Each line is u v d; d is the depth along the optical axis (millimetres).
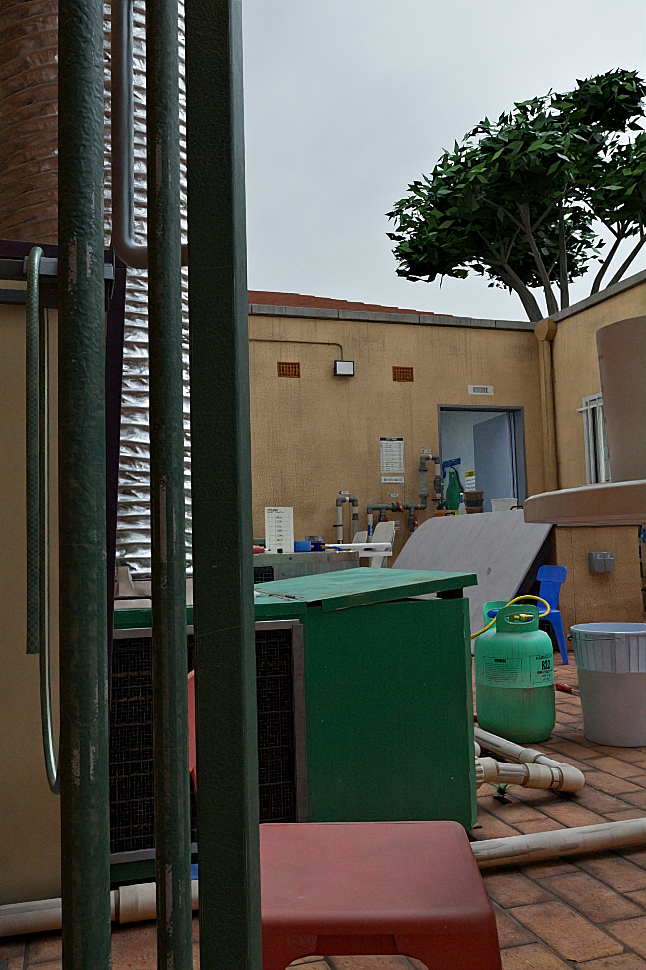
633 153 13475
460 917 854
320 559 2818
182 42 2124
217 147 484
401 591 1818
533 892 1550
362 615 1790
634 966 1268
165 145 371
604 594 4958
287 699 1747
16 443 1478
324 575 2460
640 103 13805
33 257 1199
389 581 1966
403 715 1800
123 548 1754
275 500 7754
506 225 15055
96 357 264
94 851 250
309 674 1744
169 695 353
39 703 1483
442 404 8363
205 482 470
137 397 1851
